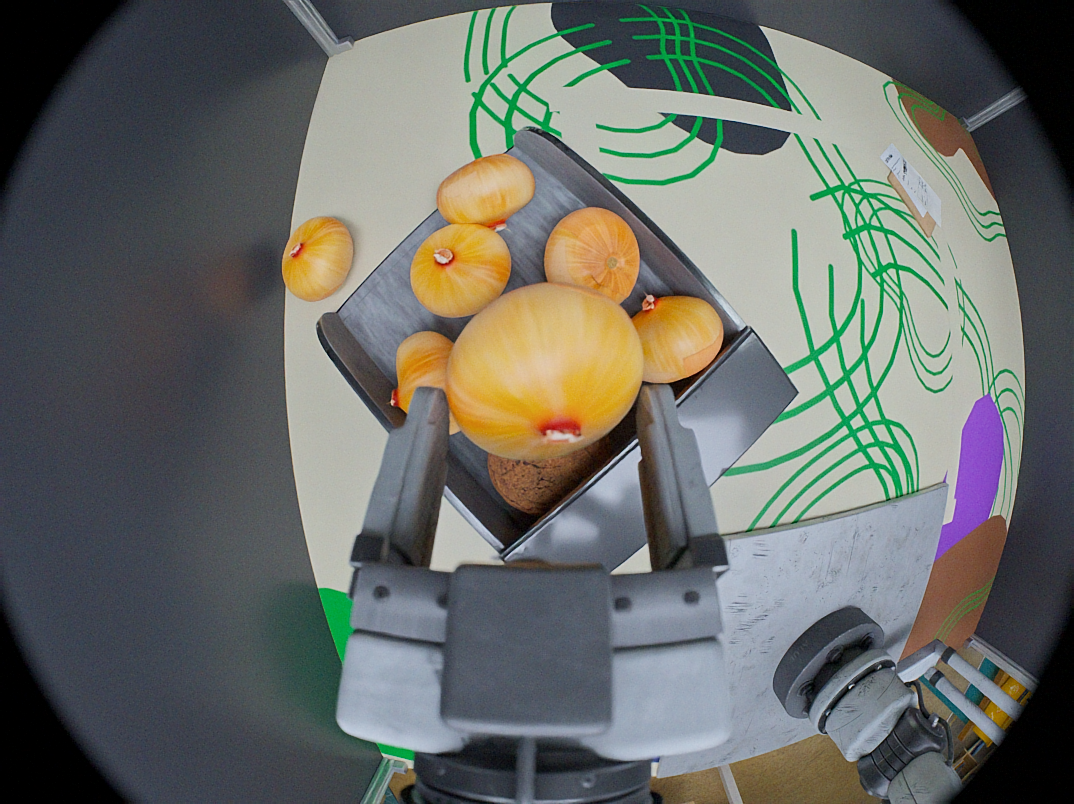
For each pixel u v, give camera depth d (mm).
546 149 294
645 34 325
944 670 1005
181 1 84
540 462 329
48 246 77
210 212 236
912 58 213
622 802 51
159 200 172
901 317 322
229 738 168
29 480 71
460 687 56
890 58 245
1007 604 247
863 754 160
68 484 104
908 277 317
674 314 266
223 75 188
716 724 61
